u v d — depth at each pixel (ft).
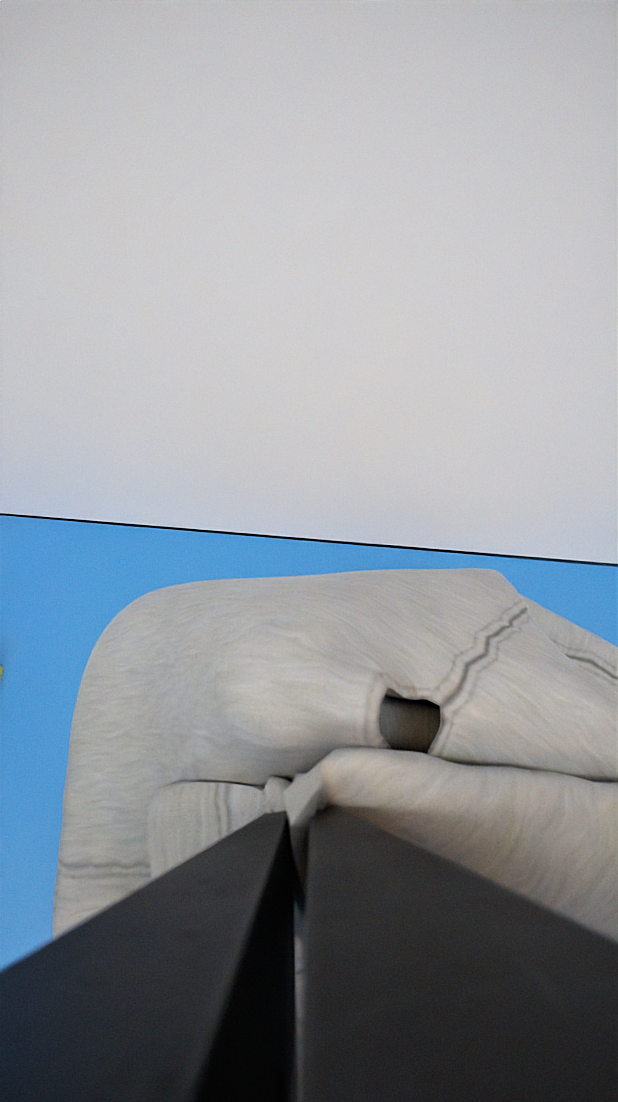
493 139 0.376
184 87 0.388
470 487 0.677
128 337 0.590
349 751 0.295
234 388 0.620
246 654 0.345
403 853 0.164
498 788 0.309
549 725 0.403
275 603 0.446
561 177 0.386
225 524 0.869
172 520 0.893
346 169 0.410
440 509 0.725
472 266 0.451
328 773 0.283
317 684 0.307
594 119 0.356
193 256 0.495
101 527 0.937
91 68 0.390
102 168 0.447
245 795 0.327
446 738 0.394
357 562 0.805
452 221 0.425
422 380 0.557
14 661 0.740
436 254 0.449
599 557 0.740
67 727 0.656
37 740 0.648
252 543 0.862
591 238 0.415
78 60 0.388
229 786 0.339
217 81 0.381
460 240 0.436
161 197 0.457
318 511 0.787
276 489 0.764
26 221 0.501
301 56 0.360
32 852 0.554
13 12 0.373
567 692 0.417
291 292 0.505
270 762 0.329
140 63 0.382
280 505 0.794
